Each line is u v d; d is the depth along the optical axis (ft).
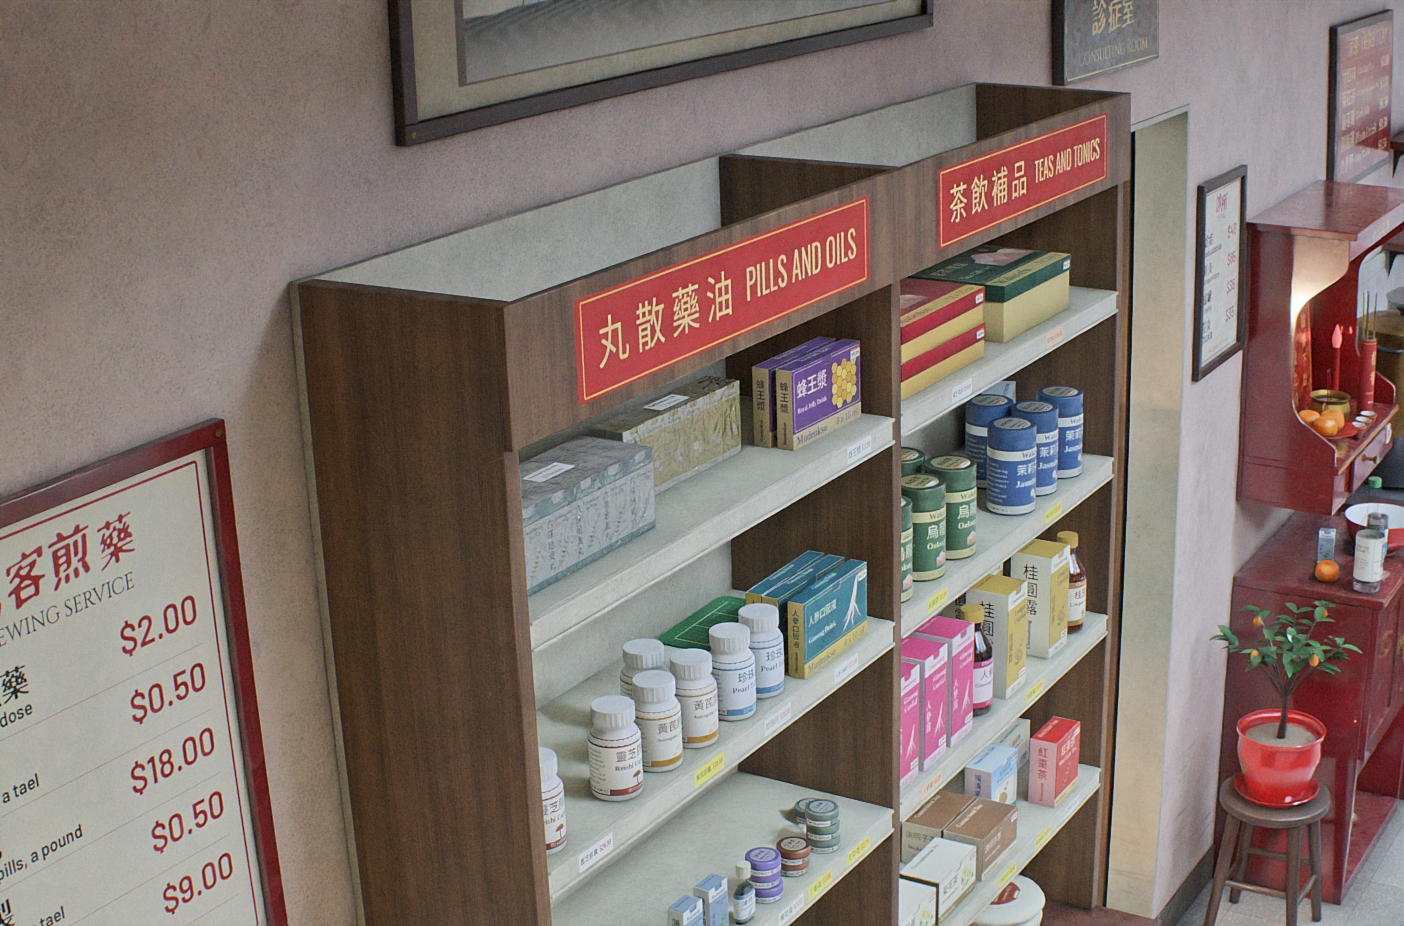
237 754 6.615
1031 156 9.213
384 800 6.998
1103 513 10.926
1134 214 14.161
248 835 6.711
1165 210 14.018
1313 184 16.611
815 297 7.662
